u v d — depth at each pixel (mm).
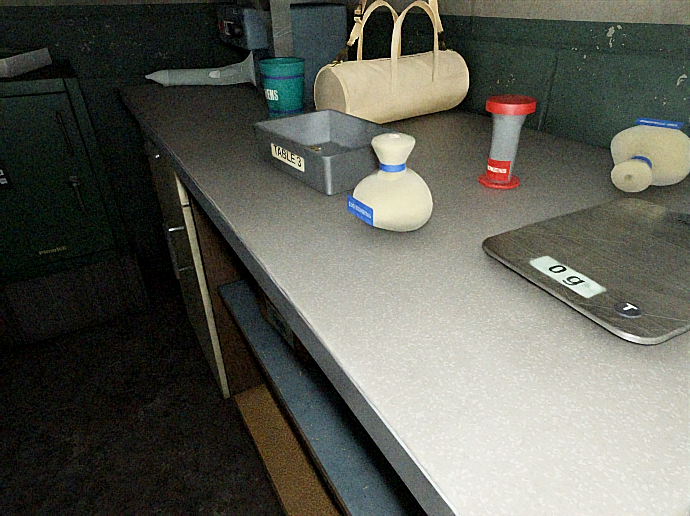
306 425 775
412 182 457
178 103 1077
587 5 698
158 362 1605
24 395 1494
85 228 1617
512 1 806
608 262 402
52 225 1563
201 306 1207
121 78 1873
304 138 753
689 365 320
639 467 255
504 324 361
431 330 356
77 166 1523
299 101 916
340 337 352
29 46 1697
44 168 1482
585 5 701
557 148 732
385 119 859
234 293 1114
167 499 1179
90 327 1781
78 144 1498
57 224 1569
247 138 821
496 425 280
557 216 523
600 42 696
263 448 1171
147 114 988
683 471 253
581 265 399
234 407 1425
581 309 350
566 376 313
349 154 569
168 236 1074
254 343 956
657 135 550
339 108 798
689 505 238
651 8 628
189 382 1520
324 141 776
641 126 569
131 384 1520
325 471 703
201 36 1948
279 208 559
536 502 239
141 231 2174
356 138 722
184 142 806
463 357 330
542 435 273
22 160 1445
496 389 304
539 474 252
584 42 716
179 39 1913
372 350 338
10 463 1285
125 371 1572
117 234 1676
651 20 632
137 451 1301
